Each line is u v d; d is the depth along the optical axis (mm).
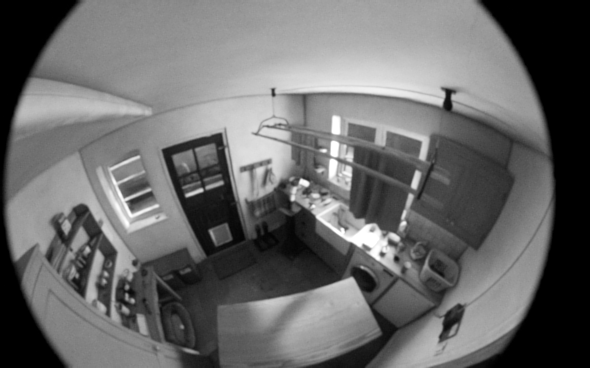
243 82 773
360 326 848
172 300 1767
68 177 615
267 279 2215
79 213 704
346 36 192
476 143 607
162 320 1344
